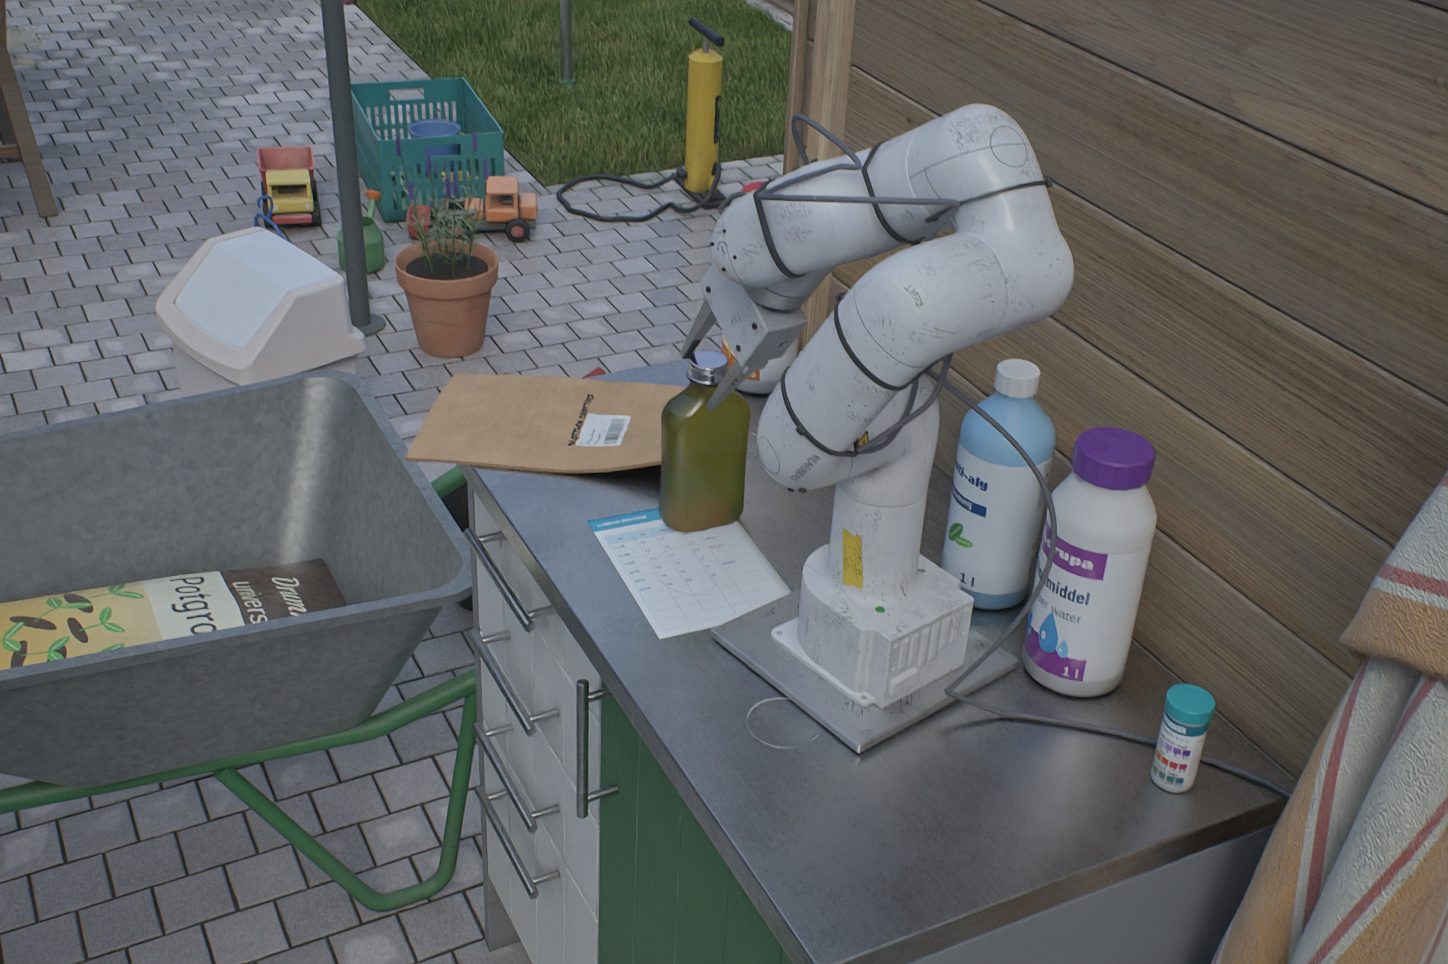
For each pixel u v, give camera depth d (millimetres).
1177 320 1390
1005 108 1545
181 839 2461
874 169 1231
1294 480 1309
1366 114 1173
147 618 2203
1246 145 1280
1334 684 1314
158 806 2517
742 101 5411
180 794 2541
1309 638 1328
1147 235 1409
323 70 5538
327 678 2078
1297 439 1294
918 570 1451
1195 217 1346
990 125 1160
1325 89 1201
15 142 4661
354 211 3764
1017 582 1542
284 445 2460
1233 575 1392
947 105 1630
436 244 3704
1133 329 1443
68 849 2435
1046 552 1406
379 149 4360
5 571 2286
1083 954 1327
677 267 4337
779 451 1263
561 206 4653
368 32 5929
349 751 2641
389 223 4474
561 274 4253
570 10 5384
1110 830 1308
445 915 2355
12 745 1952
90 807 2513
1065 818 1317
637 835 1609
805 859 1261
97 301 3970
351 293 3872
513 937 2309
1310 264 1246
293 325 2873
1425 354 1168
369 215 4267
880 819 1303
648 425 1805
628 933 1696
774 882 1239
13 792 2081
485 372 3770
